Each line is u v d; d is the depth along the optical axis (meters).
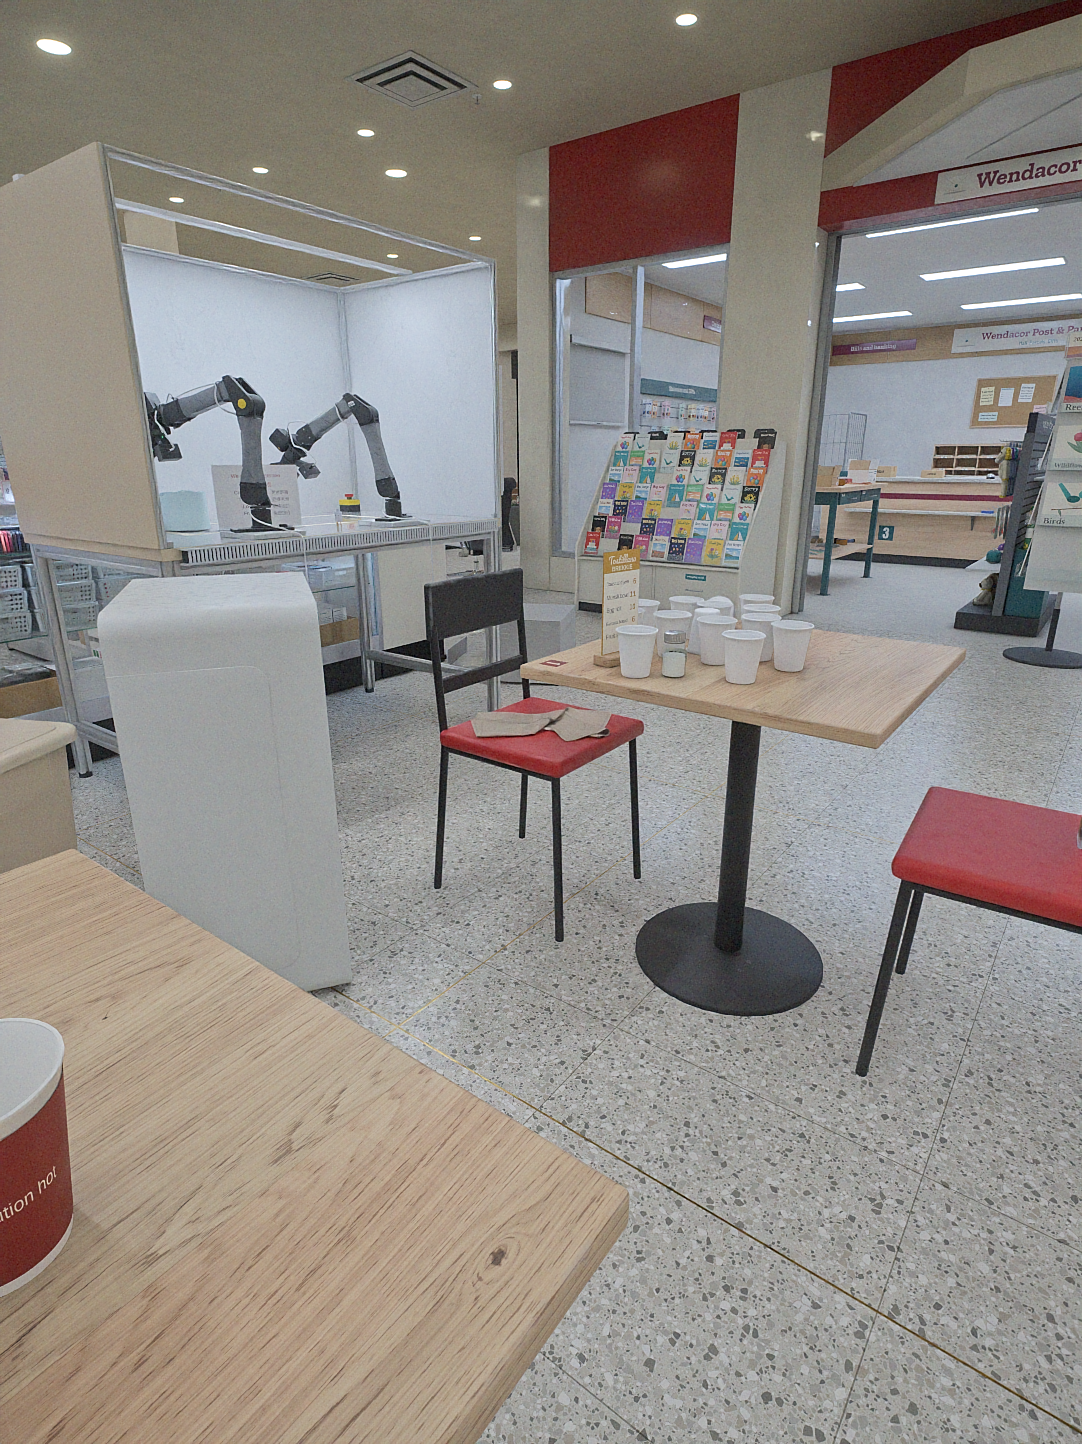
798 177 5.048
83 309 2.072
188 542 2.334
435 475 3.425
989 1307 1.105
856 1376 1.023
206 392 2.382
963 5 4.142
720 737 3.355
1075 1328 1.079
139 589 1.646
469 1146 0.478
